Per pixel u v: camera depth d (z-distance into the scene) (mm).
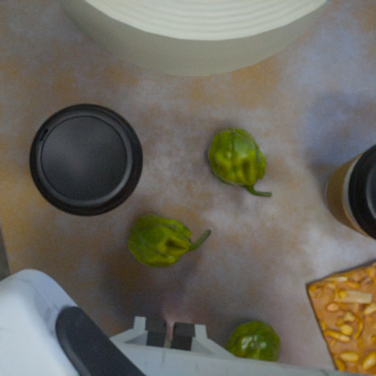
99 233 459
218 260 461
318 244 463
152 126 462
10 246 456
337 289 454
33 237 457
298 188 464
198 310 459
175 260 430
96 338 127
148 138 461
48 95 460
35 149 350
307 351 461
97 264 458
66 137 353
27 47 460
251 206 462
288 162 464
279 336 461
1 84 459
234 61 429
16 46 460
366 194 356
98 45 462
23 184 458
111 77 462
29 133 459
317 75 466
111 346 130
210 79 464
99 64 462
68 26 462
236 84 464
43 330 112
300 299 462
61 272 457
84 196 354
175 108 462
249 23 365
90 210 357
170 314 459
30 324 111
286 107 465
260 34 369
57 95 460
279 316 461
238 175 431
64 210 361
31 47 460
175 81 463
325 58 467
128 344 239
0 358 111
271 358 425
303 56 466
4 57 460
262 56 445
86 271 458
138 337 266
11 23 460
